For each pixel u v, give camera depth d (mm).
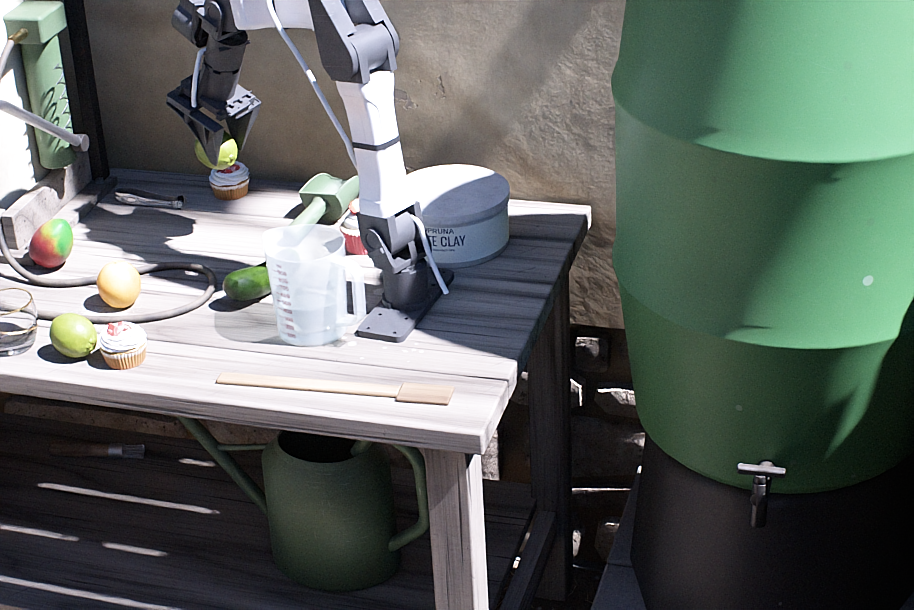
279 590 2607
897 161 1919
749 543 2256
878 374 2075
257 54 2647
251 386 2177
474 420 2080
